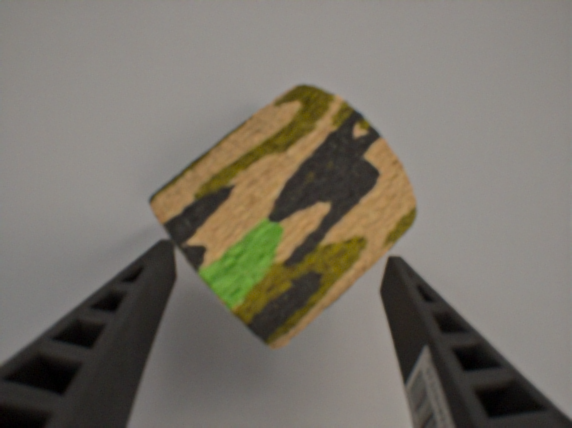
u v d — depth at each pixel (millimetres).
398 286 91
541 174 145
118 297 75
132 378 67
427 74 143
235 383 117
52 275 113
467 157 140
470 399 50
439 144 139
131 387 66
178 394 113
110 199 119
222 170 79
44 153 118
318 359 121
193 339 117
